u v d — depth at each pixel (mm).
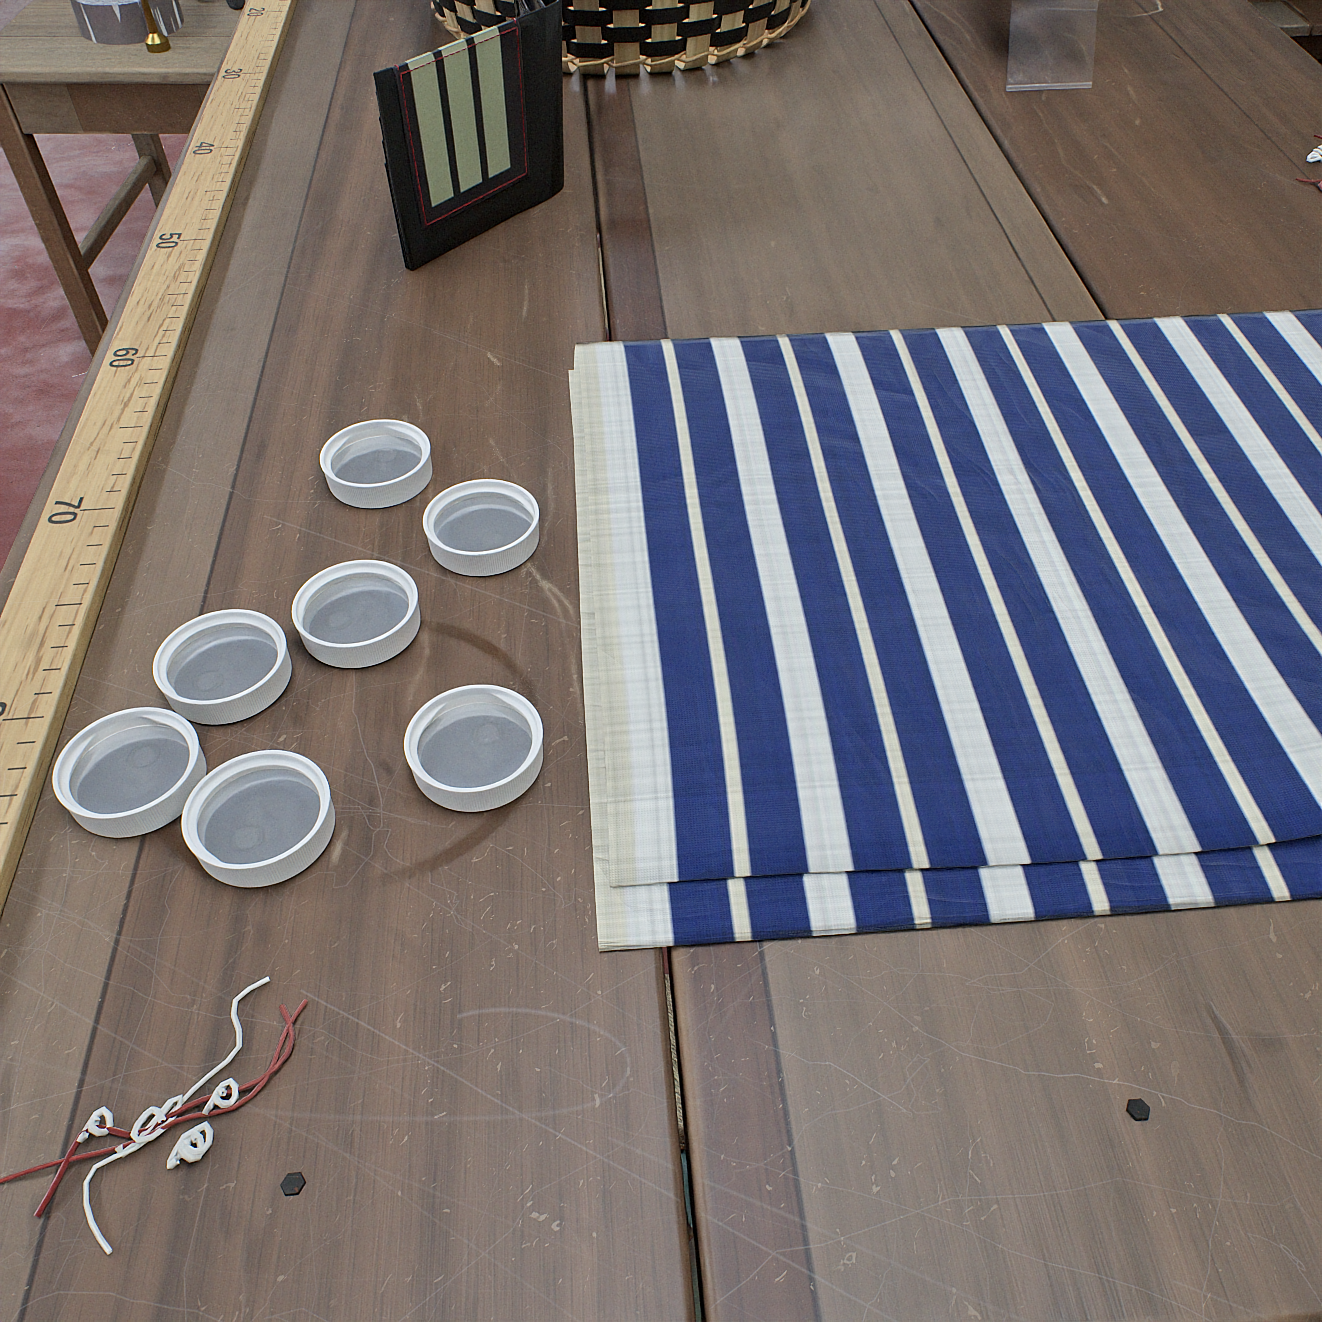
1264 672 369
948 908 317
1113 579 400
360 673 378
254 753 341
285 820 333
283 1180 271
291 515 430
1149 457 444
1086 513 423
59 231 1667
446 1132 279
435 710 356
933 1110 282
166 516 431
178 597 402
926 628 385
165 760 348
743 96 675
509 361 496
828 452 447
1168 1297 255
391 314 521
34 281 2013
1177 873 324
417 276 543
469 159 534
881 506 426
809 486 433
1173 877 323
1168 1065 289
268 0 760
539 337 508
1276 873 324
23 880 327
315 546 419
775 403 468
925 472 439
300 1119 282
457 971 307
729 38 689
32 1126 281
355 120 657
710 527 418
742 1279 258
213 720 361
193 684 368
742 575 401
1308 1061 290
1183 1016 298
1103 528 417
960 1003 301
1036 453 446
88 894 324
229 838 329
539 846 333
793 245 560
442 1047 294
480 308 524
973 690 367
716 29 682
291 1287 257
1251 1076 287
